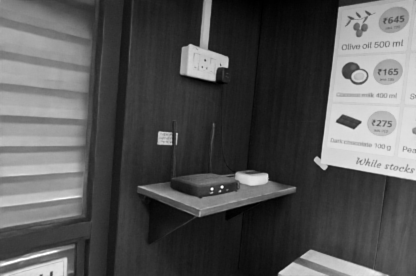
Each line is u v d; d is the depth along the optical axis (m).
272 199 1.088
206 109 0.963
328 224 0.949
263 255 1.110
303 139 1.010
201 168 0.974
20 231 0.653
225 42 0.998
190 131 0.921
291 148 1.040
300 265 0.824
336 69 0.939
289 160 1.044
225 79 0.910
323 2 0.970
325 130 0.959
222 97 1.015
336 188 0.934
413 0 0.797
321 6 0.975
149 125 0.807
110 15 0.742
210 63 0.899
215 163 1.023
